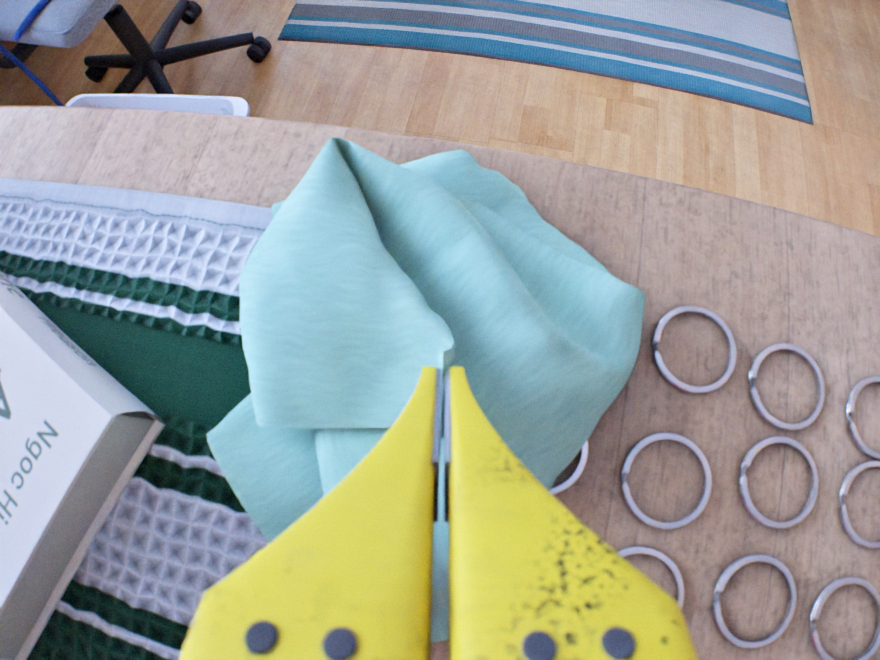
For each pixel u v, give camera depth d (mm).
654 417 160
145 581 148
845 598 138
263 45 1129
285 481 148
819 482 150
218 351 169
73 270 181
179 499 155
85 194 192
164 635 142
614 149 1049
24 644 138
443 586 136
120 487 154
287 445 151
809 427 156
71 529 141
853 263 172
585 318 153
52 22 644
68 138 205
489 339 142
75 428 132
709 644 138
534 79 1111
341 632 56
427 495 82
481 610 60
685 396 161
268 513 147
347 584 63
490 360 142
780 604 140
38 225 189
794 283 171
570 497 154
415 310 134
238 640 55
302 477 148
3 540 123
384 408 143
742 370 163
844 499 148
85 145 203
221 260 179
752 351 164
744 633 138
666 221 180
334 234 141
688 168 1031
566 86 1102
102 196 191
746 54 1116
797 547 145
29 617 136
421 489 82
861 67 1117
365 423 143
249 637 55
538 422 140
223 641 55
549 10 1168
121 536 152
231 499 155
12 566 120
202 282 177
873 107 1077
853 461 151
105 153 200
